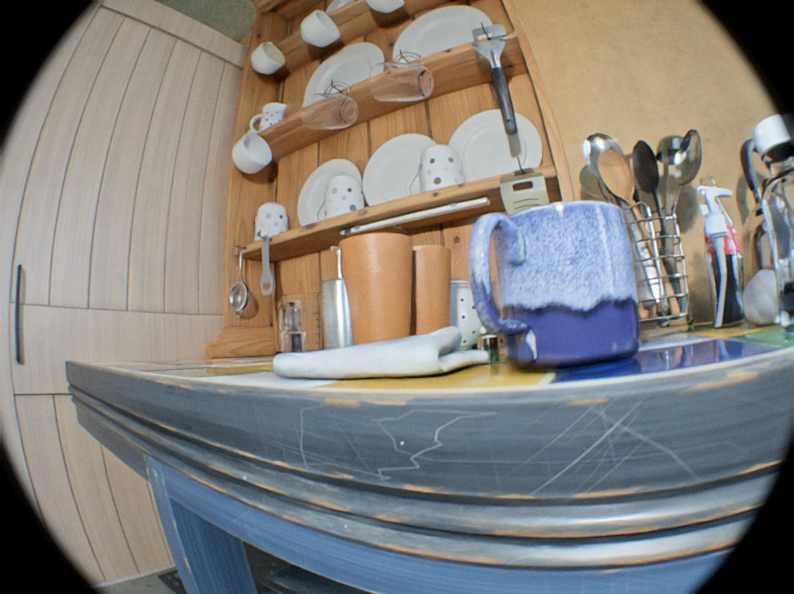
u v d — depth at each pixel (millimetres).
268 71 945
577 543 122
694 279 552
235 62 1019
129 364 499
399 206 703
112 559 500
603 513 113
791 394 73
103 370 357
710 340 199
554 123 547
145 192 770
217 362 611
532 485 125
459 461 141
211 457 227
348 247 405
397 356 236
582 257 185
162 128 806
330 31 886
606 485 111
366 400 164
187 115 878
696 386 98
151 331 757
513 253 202
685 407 100
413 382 216
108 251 676
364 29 938
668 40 549
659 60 570
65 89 516
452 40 809
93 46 557
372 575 173
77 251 600
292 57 1028
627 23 600
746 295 211
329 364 250
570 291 186
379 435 159
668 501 101
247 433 203
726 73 477
